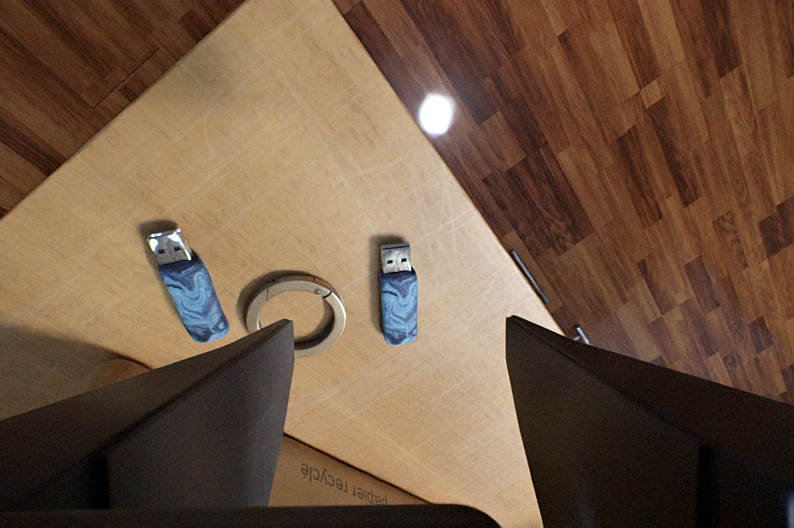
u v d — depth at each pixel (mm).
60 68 903
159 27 900
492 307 220
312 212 179
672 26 1091
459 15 991
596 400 68
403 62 1018
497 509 310
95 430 51
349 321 208
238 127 158
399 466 267
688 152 1274
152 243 166
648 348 1655
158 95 149
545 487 89
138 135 153
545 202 1268
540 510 92
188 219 171
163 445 56
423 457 267
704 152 1284
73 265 171
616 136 1208
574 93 1127
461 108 1094
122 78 931
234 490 77
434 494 288
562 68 1091
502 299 219
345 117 163
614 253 1404
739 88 1205
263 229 178
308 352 206
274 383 98
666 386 62
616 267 1434
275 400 98
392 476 270
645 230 1383
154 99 149
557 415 82
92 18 873
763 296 1631
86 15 869
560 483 81
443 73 1046
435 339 223
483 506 305
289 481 213
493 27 1017
